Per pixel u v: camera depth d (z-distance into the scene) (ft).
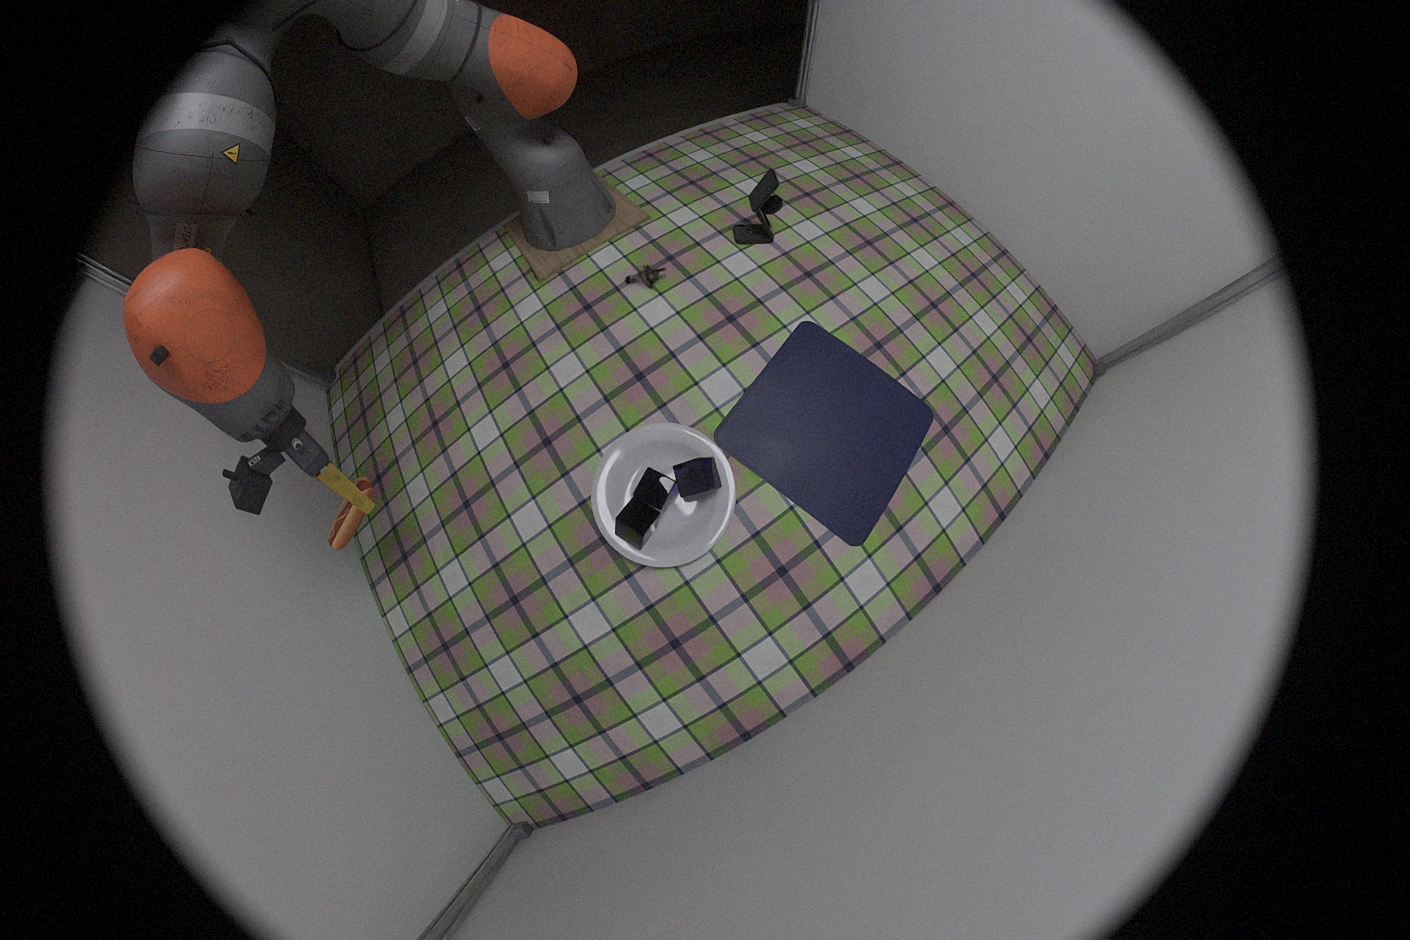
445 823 1.123
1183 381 0.709
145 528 0.490
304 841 0.470
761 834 0.828
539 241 2.129
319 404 2.124
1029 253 1.770
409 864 0.770
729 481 1.673
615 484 1.763
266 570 1.127
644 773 1.486
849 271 1.979
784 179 2.216
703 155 2.355
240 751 0.499
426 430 2.024
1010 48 0.734
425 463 1.974
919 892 0.348
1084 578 0.768
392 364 2.195
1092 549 0.819
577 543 1.781
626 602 1.697
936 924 0.248
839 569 1.633
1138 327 1.189
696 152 2.373
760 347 1.913
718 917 0.537
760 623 1.617
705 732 1.517
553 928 0.613
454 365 2.106
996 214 1.817
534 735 1.572
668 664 1.614
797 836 0.743
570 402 1.949
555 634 1.690
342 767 0.894
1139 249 0.908
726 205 2.184
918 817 0.557
